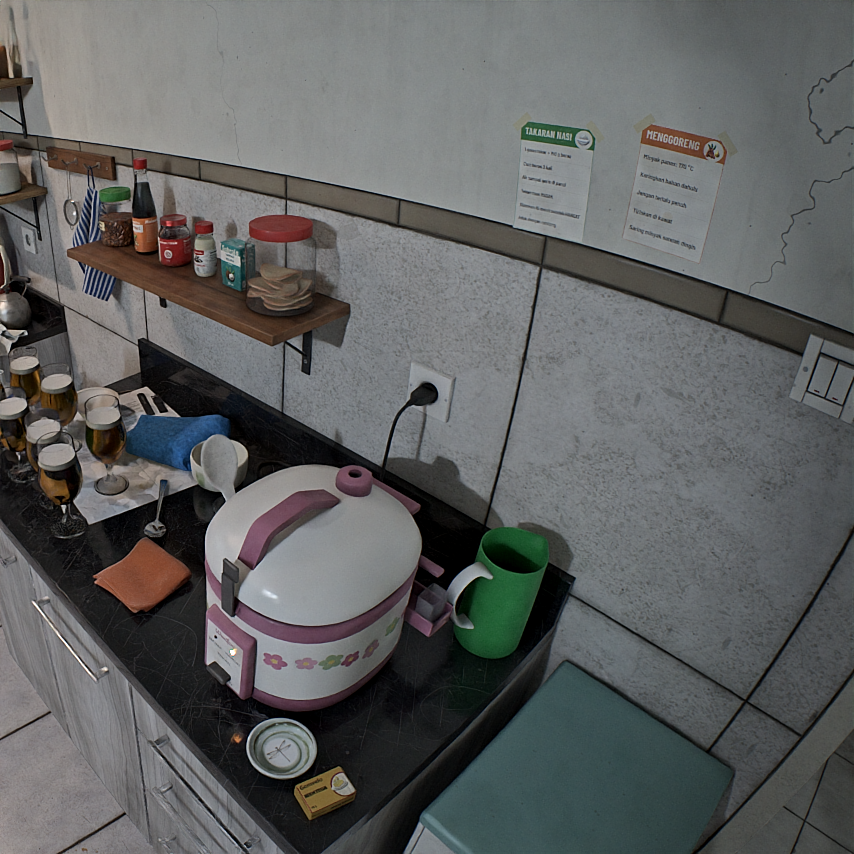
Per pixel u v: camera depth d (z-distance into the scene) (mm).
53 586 1222
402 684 934
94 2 1475
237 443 1408
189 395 1704
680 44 575
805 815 1149
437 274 994
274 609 813
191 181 1431
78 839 1552
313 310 1159
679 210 648
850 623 561
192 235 1497
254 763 836
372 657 887
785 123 508
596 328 795
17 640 1832
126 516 1353
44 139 1919
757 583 671
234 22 1149
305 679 860
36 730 1855
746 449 654
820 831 1096
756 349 614
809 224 521
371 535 844
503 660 936
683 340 694
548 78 729
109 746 1404
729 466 679
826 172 487
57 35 1659
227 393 1561
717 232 617
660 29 587
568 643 972
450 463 1094
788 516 620
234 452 1087
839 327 521
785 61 483
